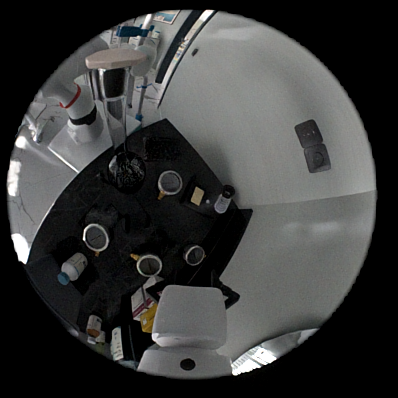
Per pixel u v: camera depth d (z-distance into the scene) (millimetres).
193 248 281
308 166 185
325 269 60
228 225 399
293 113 172
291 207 249
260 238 270
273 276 153
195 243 321
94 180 194
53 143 163
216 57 269
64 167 567
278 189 300
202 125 572
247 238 308
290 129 205
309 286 68
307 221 173
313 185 184
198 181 358
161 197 273
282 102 184
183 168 334
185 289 123
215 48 226
